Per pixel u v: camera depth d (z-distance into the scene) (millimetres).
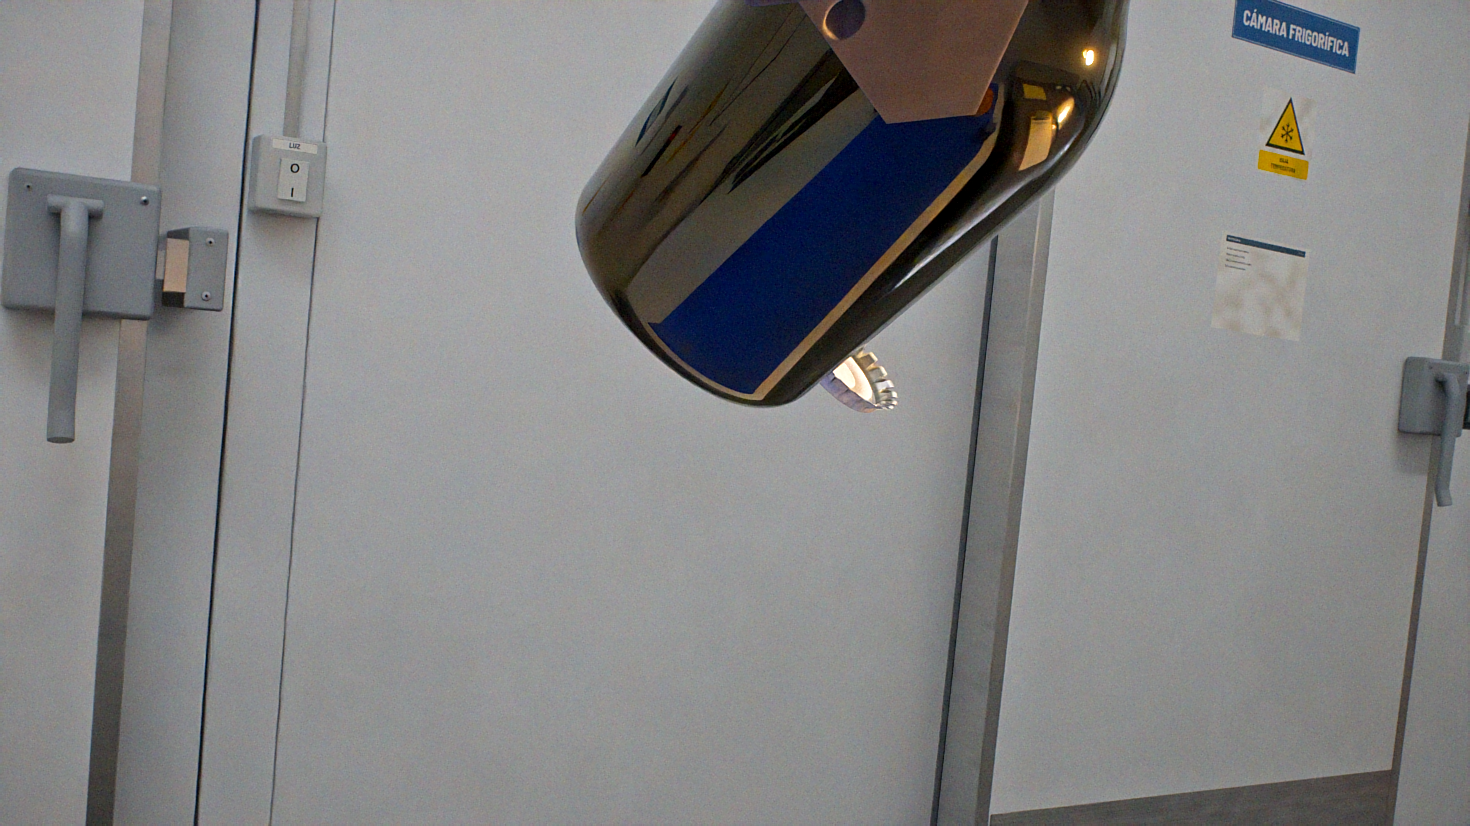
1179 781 2227
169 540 1518
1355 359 2347
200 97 1490
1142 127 2052
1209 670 2238
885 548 2008
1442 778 2760
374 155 1589
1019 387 1982
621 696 1816
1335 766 2426
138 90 1369
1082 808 2121
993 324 2036
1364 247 2332
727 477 1865
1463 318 2612
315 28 1543
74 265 1288
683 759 1872
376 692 1651
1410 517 2465
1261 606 2286
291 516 1582
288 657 1595
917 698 2064
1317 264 2276
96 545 1391
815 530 1944
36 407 1352
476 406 1679
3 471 1343
